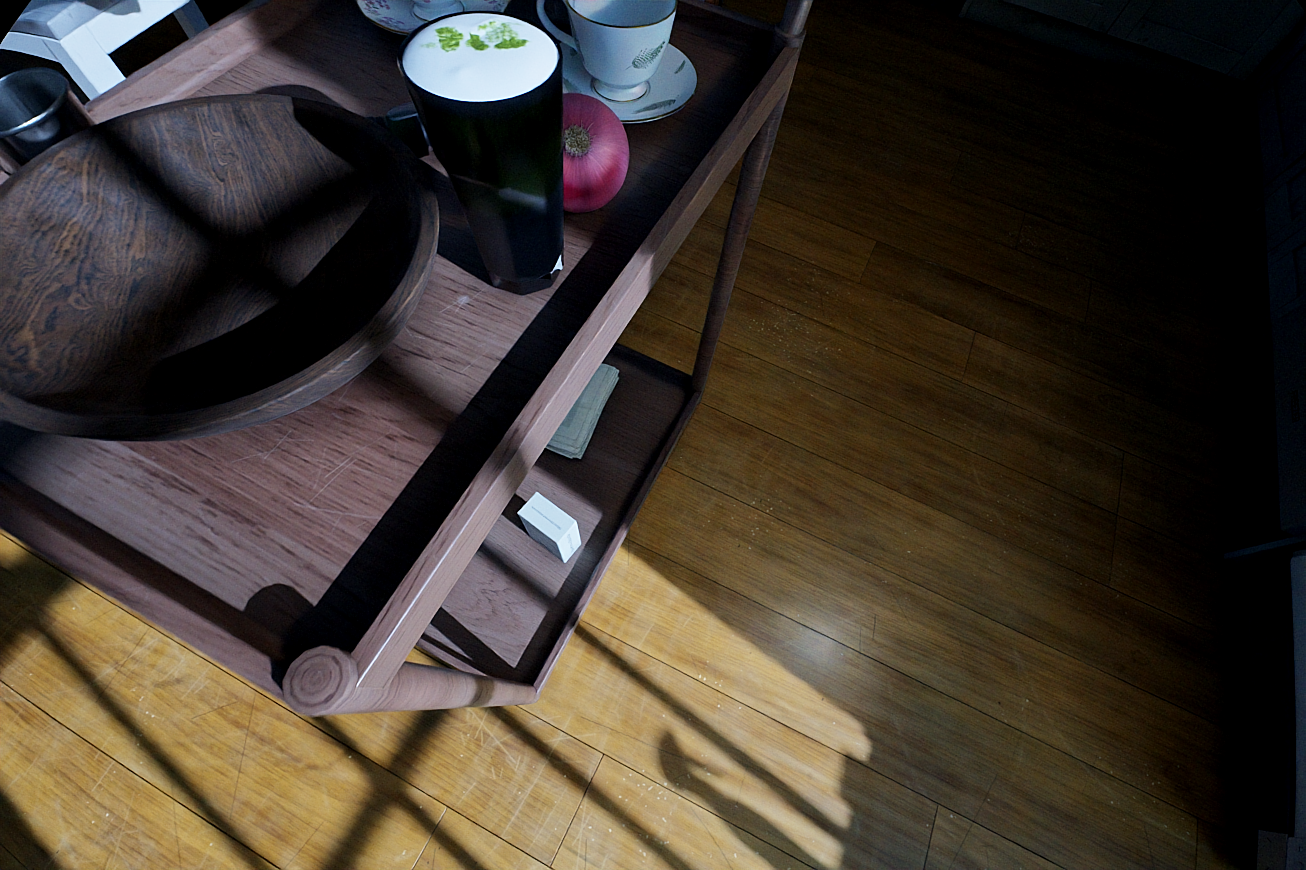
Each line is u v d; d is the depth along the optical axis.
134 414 0.258
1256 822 0.867
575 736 0.900
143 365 0.300
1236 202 1.644
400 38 0.486
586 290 0.374
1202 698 0.999
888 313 1.347
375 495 0.301
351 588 0.279
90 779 0.823
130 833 0.799
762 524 1.085
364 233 0.349
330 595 0.277
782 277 1.373
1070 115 1.778
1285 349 1.186
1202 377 1.333
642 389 1.052
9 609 0.917
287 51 0.466
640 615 0.993
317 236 0.357
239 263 0.348
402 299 0.274
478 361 0.344
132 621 0.924
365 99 0.446
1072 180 1.631
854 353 1.286
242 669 0.239
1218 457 1.234
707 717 0.927
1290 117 1.534
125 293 0.319
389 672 0.268
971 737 0.942
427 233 0.294
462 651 0.827
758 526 1.083
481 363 0.343
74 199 0.309
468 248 0.383
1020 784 0.916
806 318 1.321
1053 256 1.481
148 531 0.283
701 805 0.870
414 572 0.263
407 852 0.815
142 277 0.326
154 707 0.871
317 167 0.350
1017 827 0.888
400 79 0.460
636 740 0.904
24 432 0.302
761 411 1.198
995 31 1.974
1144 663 1.019
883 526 1.102
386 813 0.834
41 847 0.781
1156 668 1.017
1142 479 1.194
